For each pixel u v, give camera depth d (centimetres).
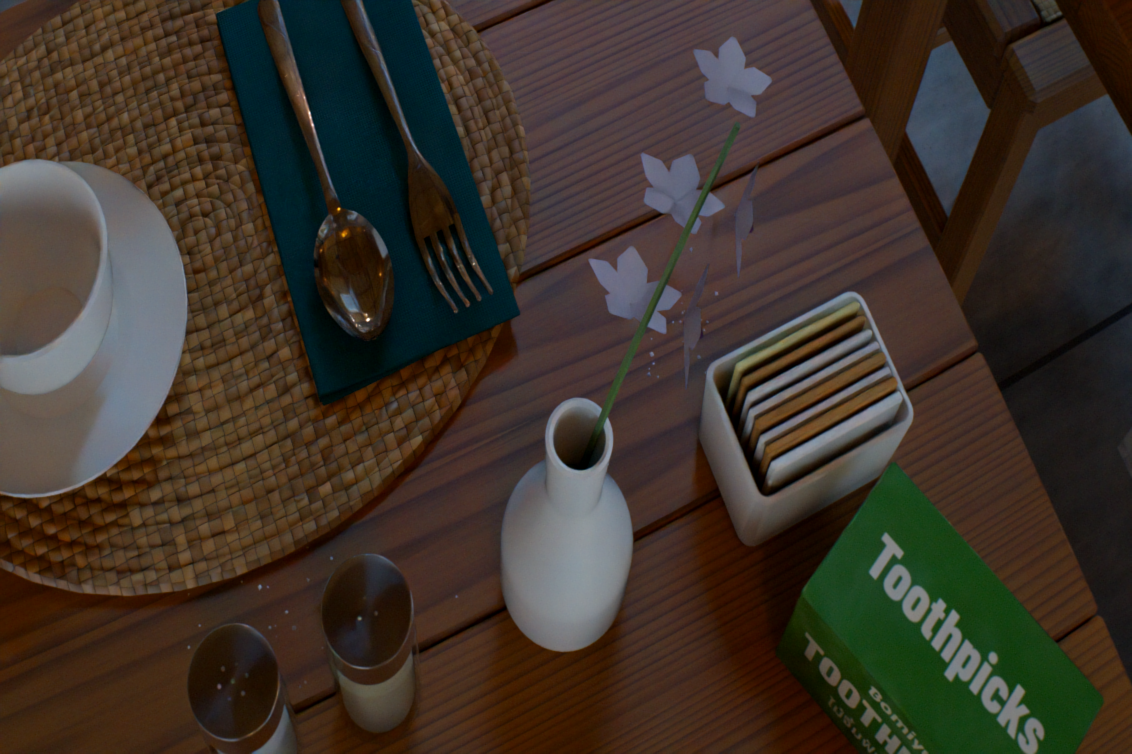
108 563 68.5
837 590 61.2
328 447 70.9
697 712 65.8
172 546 69.0
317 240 73.3
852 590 61.2
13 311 72.5
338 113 77.9
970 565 61.5
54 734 65.7
